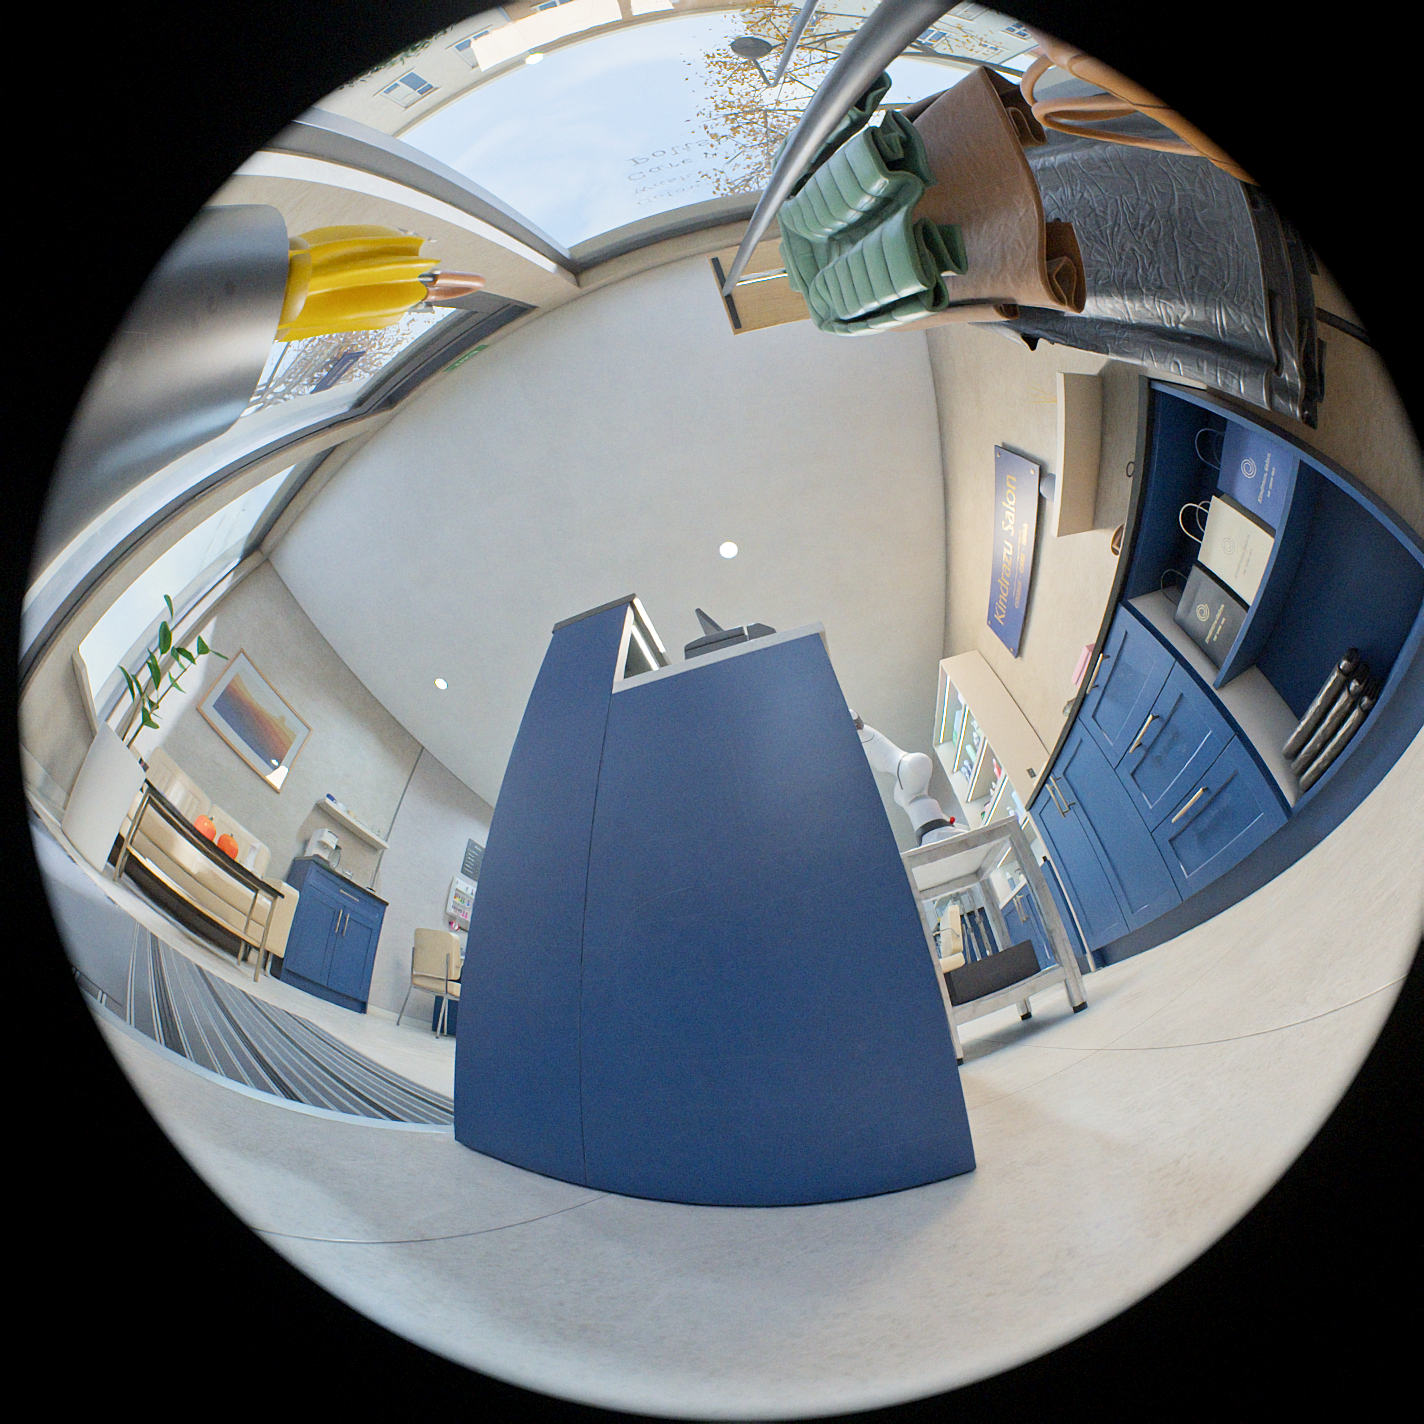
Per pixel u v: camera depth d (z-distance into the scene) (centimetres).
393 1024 158.8
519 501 207.5
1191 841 63.4
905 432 201.6
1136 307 26.9
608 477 207.5
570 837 52.8
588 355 158.6
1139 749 86.2
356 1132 12.5
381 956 206.8
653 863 47.0
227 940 82.7
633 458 202.2
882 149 18.8
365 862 230.8
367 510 184.0
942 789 415.9
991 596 209.6
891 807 493.6
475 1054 31.9
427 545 212.2
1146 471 57.9
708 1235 12.8
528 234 63.7
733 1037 30.9
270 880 120.7
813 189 35.6
